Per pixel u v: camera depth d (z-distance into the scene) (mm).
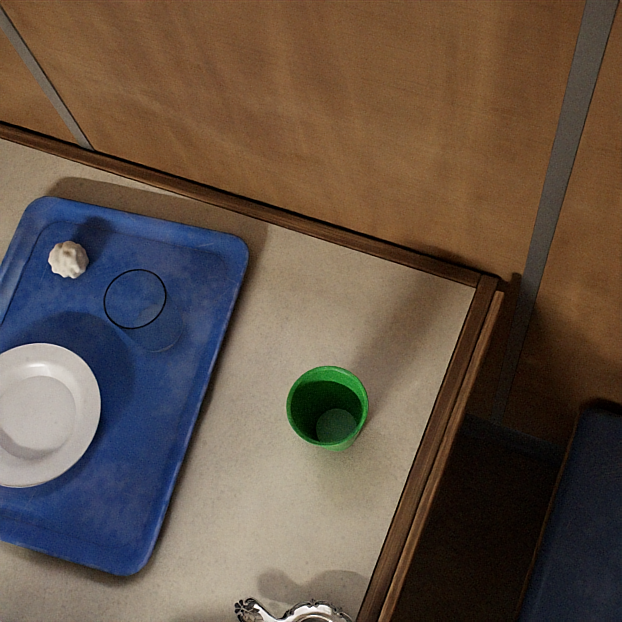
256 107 931
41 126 1204
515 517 1695
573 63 678
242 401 1051
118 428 1053
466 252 1052
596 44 650
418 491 990
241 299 1098
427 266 1085
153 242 1137
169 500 1003
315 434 1014
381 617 914
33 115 1180
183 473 1028
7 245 1163
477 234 999
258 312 1089
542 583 1225
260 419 1040
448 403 1022
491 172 870
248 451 1028
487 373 1421
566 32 654
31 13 934
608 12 617
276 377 1056
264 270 1108
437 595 1661
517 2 646
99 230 1152
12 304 1128
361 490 998
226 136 1018
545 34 665
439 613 1649
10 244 1143
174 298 1105
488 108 777
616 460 1271
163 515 995
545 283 1046
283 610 961
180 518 1010
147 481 1026
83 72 1011
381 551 973
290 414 931
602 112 722
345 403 1008
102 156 1197
